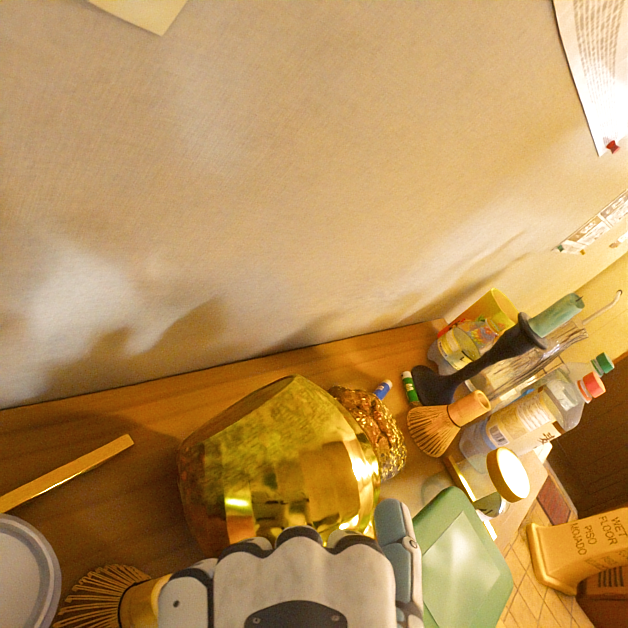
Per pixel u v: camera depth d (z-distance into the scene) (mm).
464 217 432
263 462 252
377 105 221
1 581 147
